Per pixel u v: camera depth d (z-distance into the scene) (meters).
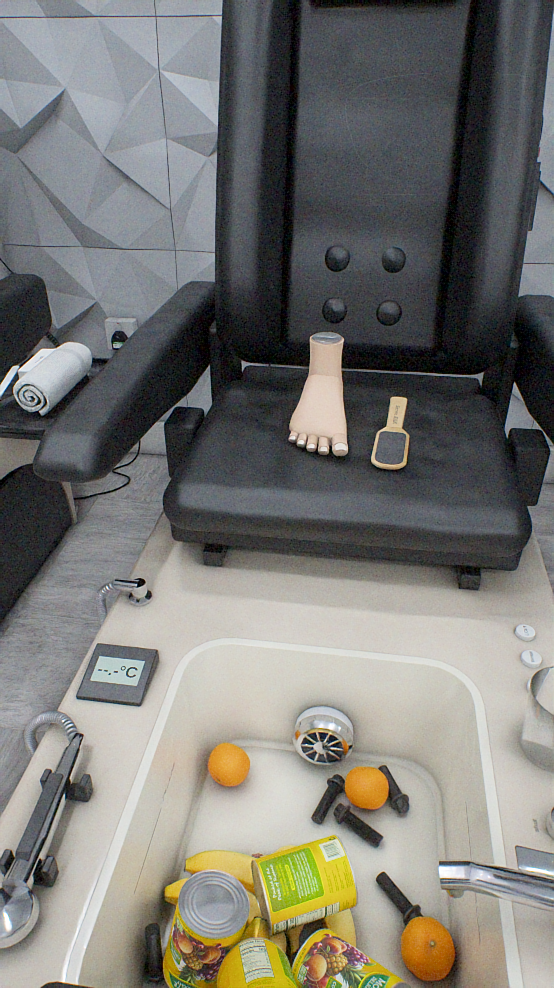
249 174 1.070
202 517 0.949
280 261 1.188
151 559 1.076
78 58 1.636
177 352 1.134
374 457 0.980
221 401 1.198
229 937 0.668
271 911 0.705
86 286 1.948
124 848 0.687
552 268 1.758
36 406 0.916
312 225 1.192
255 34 1.026
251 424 1.107
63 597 1.626
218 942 0.664
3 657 1.460
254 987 0.587
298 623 0.953
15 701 1.359
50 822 0.668
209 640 0.925
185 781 0.882
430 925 0.737
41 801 0.675
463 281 1.105
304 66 1.104
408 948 0.727
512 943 0.605
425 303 1.206
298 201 1.178
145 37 1.605
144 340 1.096
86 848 0.678
